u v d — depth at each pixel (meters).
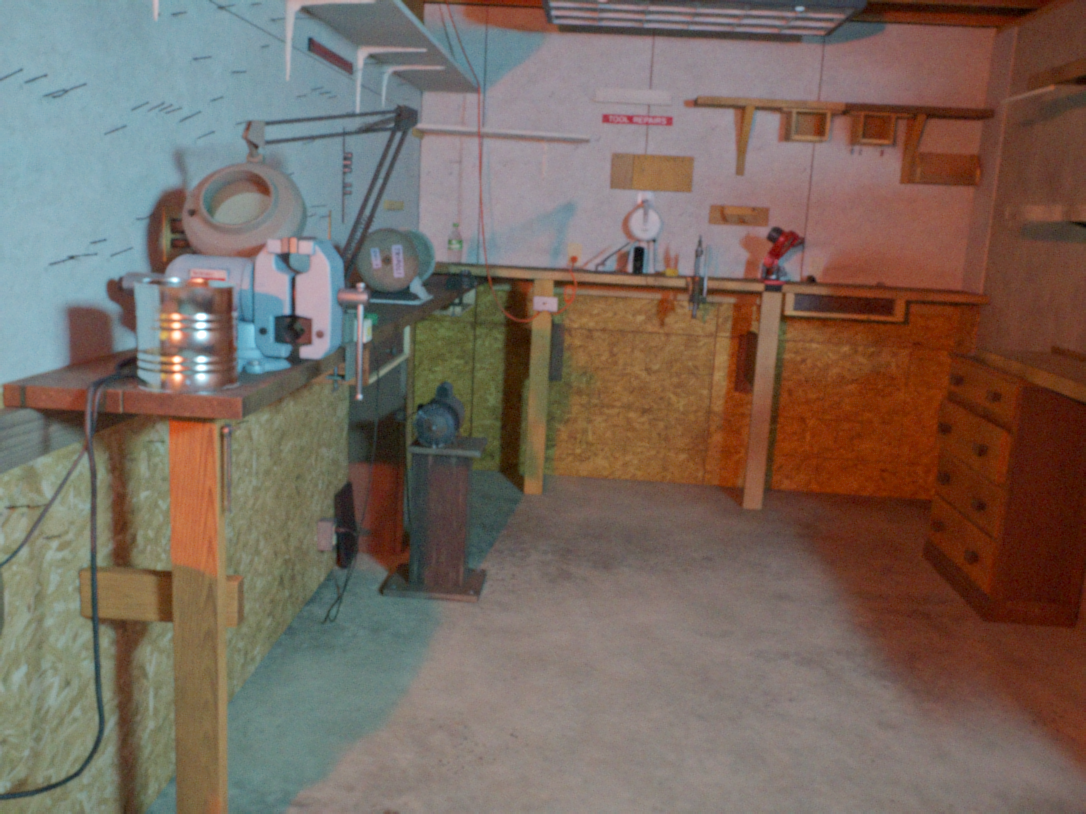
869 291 4.517
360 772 2.367
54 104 1.637
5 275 1.530
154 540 2.124
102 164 1.805
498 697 2.769
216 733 1.809
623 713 2.716
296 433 3.112
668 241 4.910
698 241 4.484
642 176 4.838
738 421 5.056
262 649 2.906
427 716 2.645
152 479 2.096
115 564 1.952
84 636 1.846
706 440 5.095
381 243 3.104
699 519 4.533
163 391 1.526
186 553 1.748
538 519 4.406
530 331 5.031
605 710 2.728
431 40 3.378
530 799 2.294
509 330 5.036
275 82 2.714
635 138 4.828
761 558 4.045
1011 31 4.445
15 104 1.529
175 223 2.089
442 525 3.454
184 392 1.528
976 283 4.673
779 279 4.555
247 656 2.776
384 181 2.185
